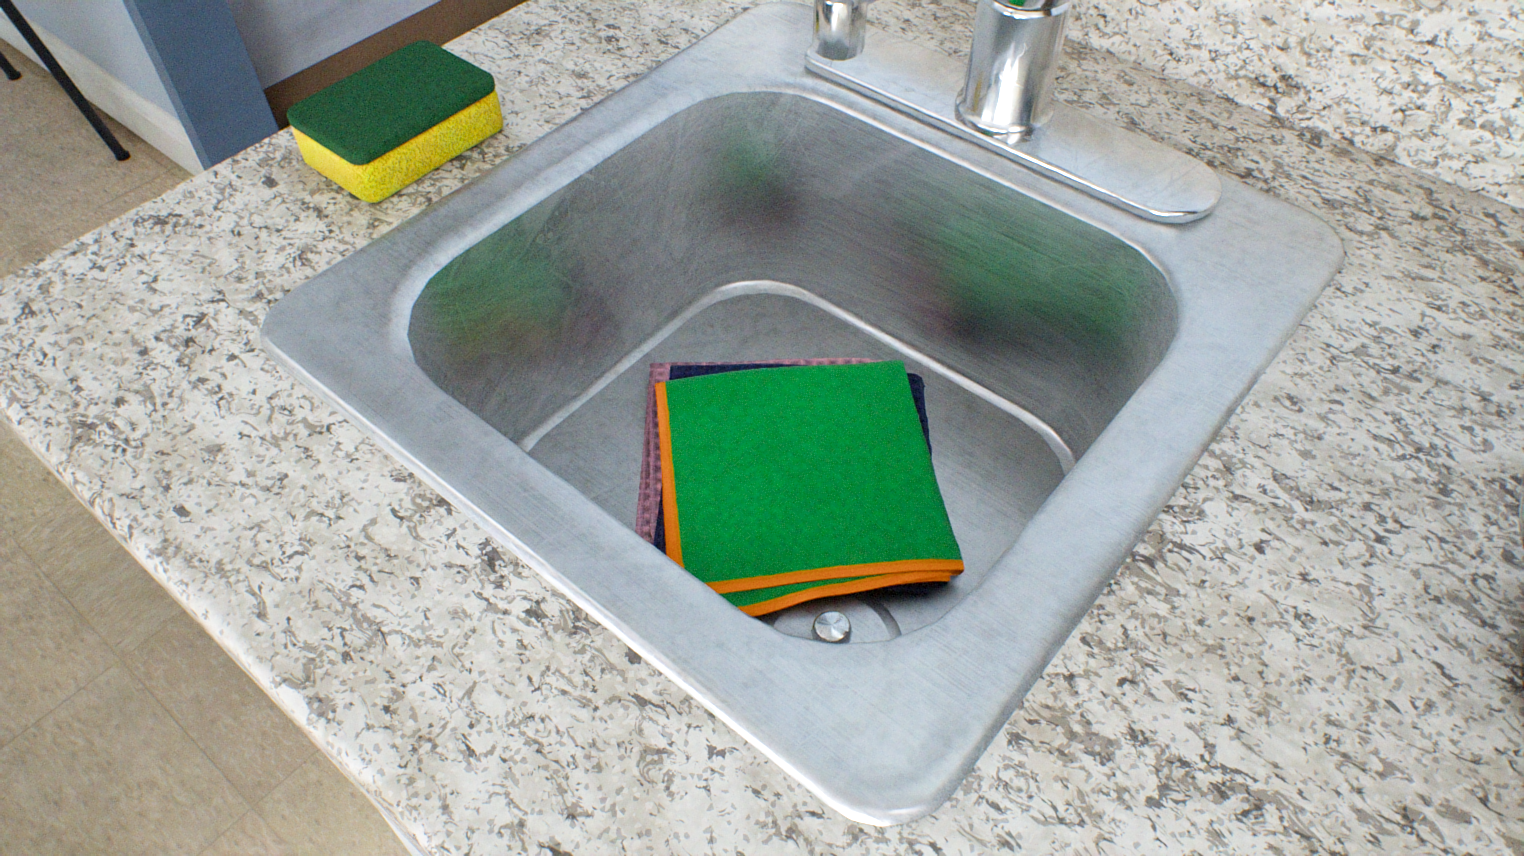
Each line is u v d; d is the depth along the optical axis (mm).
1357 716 374
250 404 474
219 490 443
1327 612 401
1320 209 552
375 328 499
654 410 642
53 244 1957
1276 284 512
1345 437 455
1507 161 549
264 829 1268
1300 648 392
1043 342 612
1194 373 476
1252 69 607
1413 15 538
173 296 519
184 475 449
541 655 393
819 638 525
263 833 1265
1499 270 521
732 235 697
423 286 524
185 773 1313
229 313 511
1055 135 578
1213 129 598
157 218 558
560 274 603
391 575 416
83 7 1959
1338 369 480
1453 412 463
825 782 357
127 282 526
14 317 511
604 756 368
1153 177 553
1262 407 466
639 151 608
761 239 703
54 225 1992
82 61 2139
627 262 643
